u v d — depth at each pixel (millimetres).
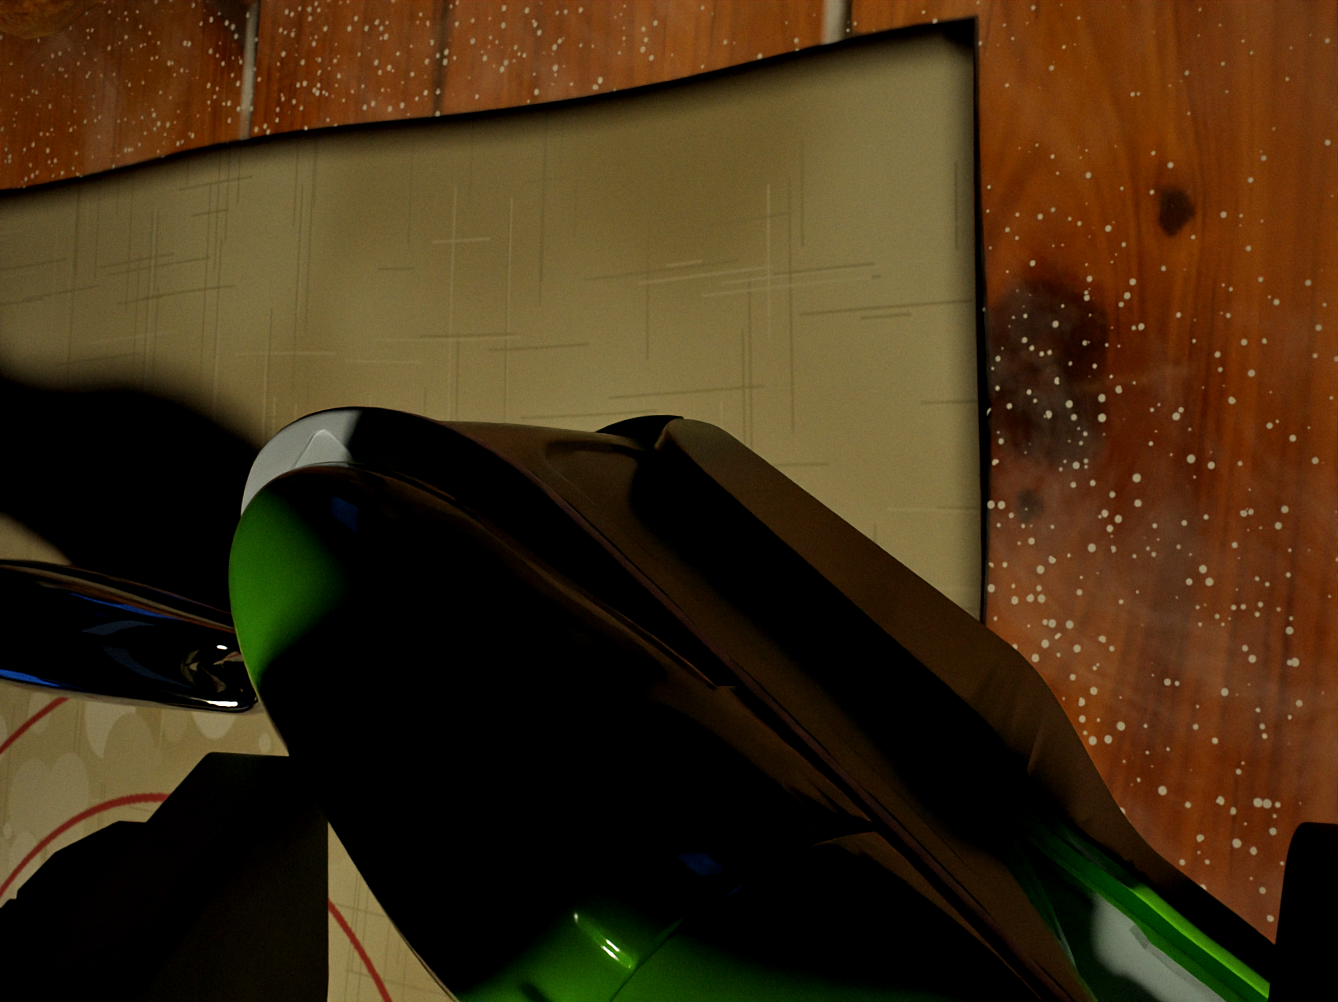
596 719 103
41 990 85
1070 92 290
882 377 305
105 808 426
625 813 99
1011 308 293
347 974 374
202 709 371
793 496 149
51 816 439
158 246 432
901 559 301
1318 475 261
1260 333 268
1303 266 265
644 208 341
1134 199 282
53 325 455
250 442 406
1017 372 292
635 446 146
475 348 365
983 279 297
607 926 96
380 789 105
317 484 119
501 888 99
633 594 117
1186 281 276
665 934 97
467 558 113
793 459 316
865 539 151
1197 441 273
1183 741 270
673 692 107
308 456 131
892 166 308
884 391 305
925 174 304
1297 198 266
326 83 400
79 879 106
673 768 102
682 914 97
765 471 150
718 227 330
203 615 375
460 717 103
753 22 329
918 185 304
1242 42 273
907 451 301
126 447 433
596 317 346
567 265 352
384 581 110
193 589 414
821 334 314
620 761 101
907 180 306
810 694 122
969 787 129
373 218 386
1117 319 282
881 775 118
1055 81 292
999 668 141
